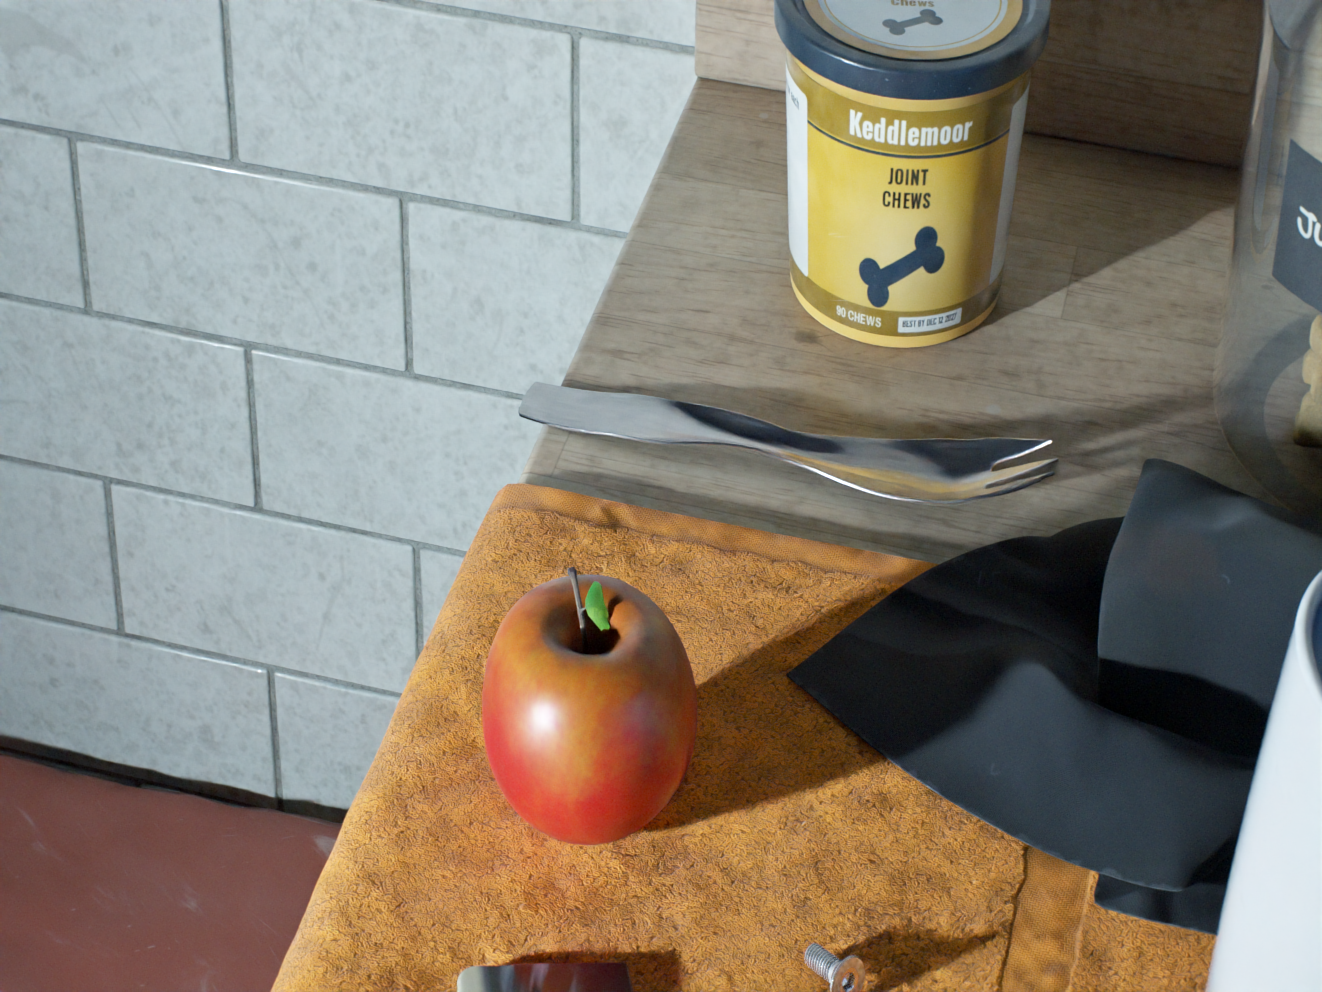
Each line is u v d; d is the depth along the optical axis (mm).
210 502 1308
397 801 808
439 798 809
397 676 1325
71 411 1301
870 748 828
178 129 1211
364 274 1221
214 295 1248
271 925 1300
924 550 901
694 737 784
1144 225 1039
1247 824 670
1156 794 797
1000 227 974
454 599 877
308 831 1345
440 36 1155
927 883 789
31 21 1205
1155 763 803
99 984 1275
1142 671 832
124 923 1299
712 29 1097
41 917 1300
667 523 902
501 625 786
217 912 1305
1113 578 839
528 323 1210
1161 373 972
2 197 1253
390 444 1261
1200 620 830
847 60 923
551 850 796
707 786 815
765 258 1020
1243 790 796
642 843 798
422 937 770
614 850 796
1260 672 829
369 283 1223
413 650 1315
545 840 799
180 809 1354
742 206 1044
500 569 883
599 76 1144
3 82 1224
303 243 1222
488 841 798
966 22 943
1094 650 858
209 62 1190
